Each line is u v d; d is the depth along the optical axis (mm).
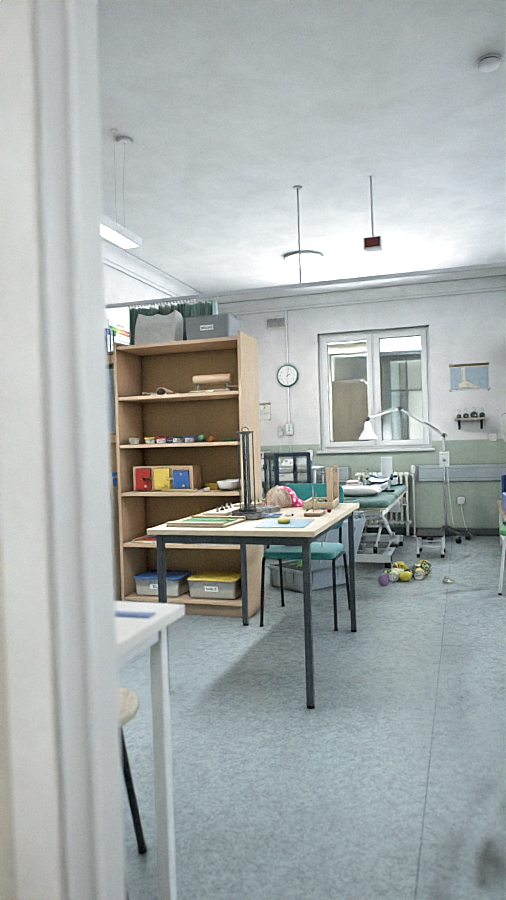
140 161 3929
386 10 2599
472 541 6831
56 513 713
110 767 782
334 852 1708
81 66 758
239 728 2487
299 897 1539
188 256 5941
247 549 4069
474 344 7166
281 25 2677
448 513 7291
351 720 2527
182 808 1941
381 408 7601
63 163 740
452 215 5045
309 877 1611
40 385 701
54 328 717
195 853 1721
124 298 5929
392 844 1734
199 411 4507
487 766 2133
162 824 1378
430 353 7313
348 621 3933
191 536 2801
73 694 734
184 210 4775
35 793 713
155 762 1380
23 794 718
